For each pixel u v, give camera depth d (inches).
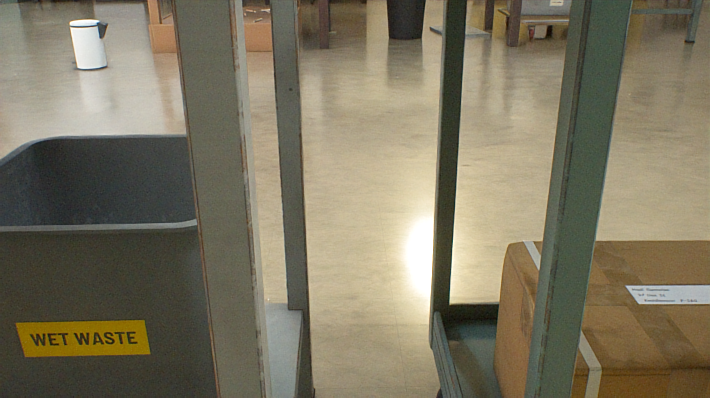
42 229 21.56
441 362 37.60
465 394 34.68
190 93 14.51
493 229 69.74
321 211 74.59
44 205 31.13
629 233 68.52
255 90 130.92
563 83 15.90
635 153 92.57
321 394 45.28
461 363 37.15
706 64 151.22
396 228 70.19
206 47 14.11
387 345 50.53
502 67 150.09
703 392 24.11
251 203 15.91
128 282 22.78
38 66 156.32
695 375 23.80
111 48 179.27
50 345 23.85
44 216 31.08
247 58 163.47
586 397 24.23
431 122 108.25
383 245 66.46
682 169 86.34
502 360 34.14
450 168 36.53
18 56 169.12
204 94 14.53
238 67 14.40
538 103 119.24
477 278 60.04
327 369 47.84
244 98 15.06
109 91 131.29
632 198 77.31
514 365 31.44
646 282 29.57
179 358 24.28
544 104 118.53
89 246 22.12
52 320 23.39
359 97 124.70
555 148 16.58
